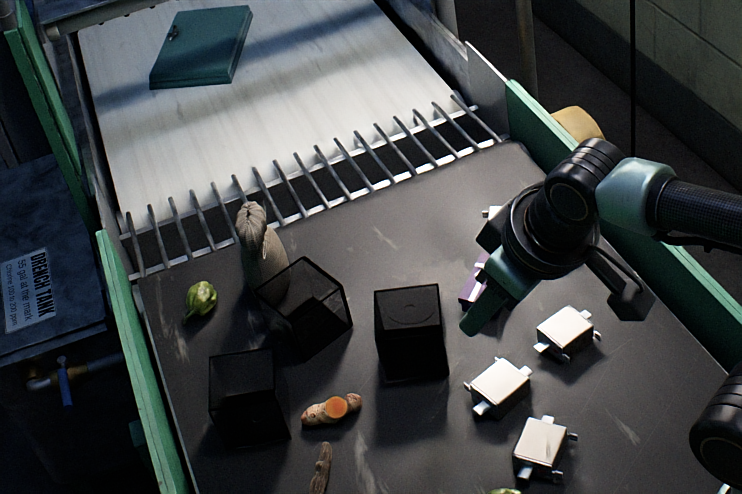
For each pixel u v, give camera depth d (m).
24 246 1.785
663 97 2.779
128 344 1.060
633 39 1.940
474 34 3.415
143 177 1.522
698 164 2.660
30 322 1.605
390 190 1.355
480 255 1.183
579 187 0.607
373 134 1.556
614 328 1.083
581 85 3.066
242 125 1.611
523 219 0.683
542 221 0.651
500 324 1.115
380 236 1.275
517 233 0.668
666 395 0.989
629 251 1.180
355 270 1.226
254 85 1.711
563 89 3.062
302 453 0.991
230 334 1.155
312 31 1.845
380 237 1.273
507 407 0.997
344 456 0.981
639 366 1.030
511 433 0.979
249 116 1.631
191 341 1.151
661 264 1.105
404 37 1.782
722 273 2.298
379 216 1.309
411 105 1.597
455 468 0.951
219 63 1.737
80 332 1.584
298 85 1.693
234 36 1.812
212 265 1.266
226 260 1.271
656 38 2.716
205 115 1.651
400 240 1.263
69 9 1.502
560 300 1.133
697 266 1.047
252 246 1.131
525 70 1.659
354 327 1.142
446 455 0.967
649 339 1.060
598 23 3.025
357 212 1.322
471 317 0.772
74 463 1.720
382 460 0.971
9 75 1.313
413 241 1.258
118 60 1.850
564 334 1.051
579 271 1.169
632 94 2.013
